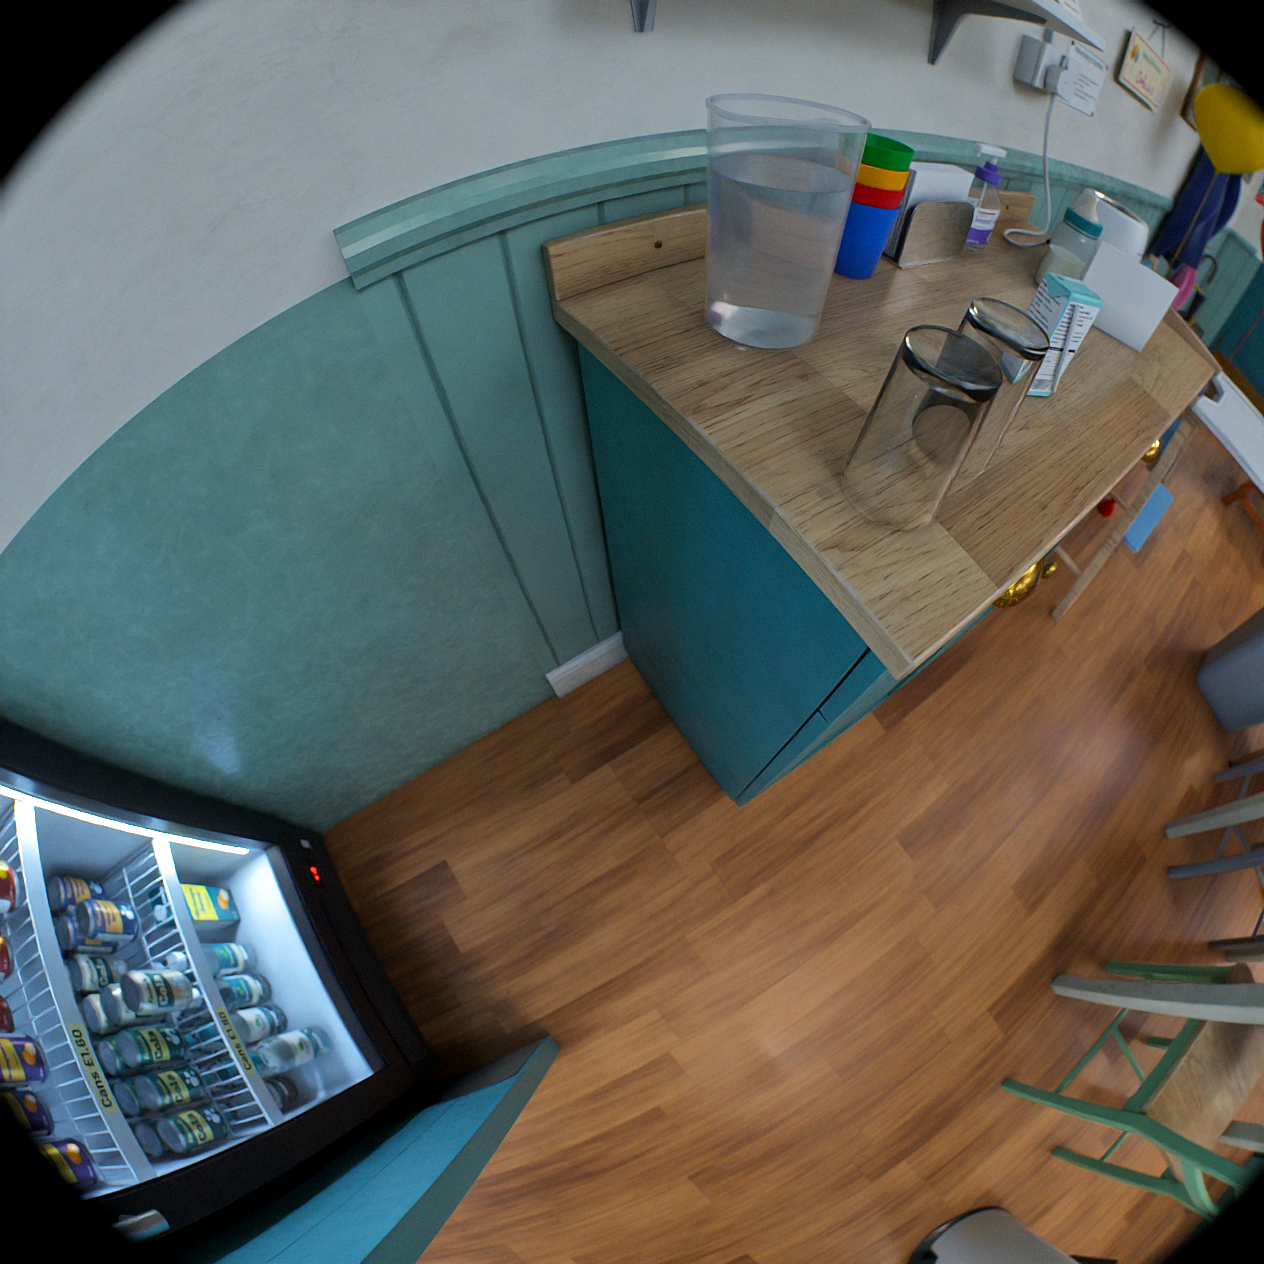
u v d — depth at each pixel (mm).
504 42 209
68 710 385
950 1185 699
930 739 1175
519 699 1140
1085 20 223
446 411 492
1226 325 1753
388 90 203
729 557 466
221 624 495
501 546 715
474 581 740
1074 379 417
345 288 323
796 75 319
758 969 979
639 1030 926
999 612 1313
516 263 396
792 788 1138
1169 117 437
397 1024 810
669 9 224
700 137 350
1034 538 327
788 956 988
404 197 287
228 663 543
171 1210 134
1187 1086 412
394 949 981
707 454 372
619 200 388
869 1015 923
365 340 373
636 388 407
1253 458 630
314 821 1009
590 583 932
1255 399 1829
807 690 469
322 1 111
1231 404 708
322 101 183
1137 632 1287
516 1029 920
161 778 586
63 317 165
